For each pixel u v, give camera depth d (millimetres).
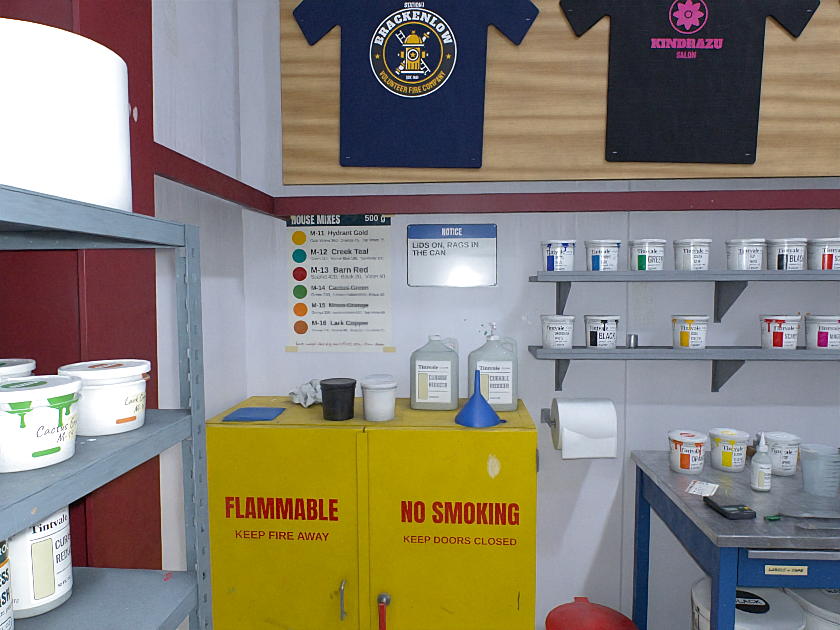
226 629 1758
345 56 1851
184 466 830
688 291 2045
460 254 2090
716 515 1491
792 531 1390
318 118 1881
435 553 1694
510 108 1836
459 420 1719
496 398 1883
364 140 1866
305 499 1710
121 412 685
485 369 1876
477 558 1686
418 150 1856
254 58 2094
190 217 1727
